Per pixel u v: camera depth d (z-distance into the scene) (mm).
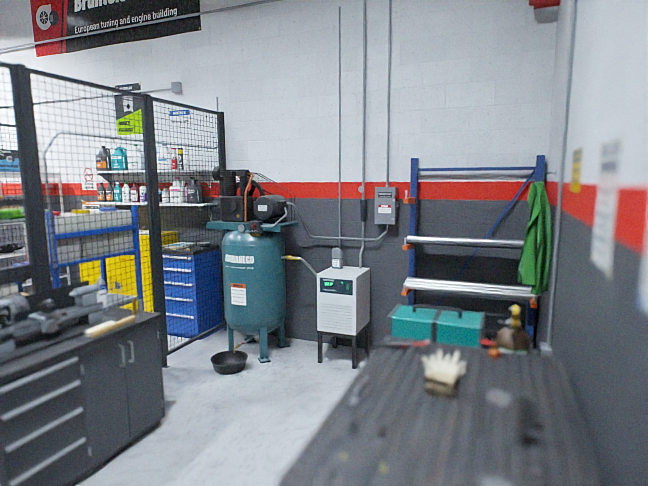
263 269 4049
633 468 1058
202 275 4699
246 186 4208
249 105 4580
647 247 1039
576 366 1860
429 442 1362
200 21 4657
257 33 4433
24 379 2133
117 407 2694
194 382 3745
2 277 2783
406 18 3872
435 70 3841
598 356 1476
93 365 2517
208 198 4938
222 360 4118
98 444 2577
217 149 4804
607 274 1415
